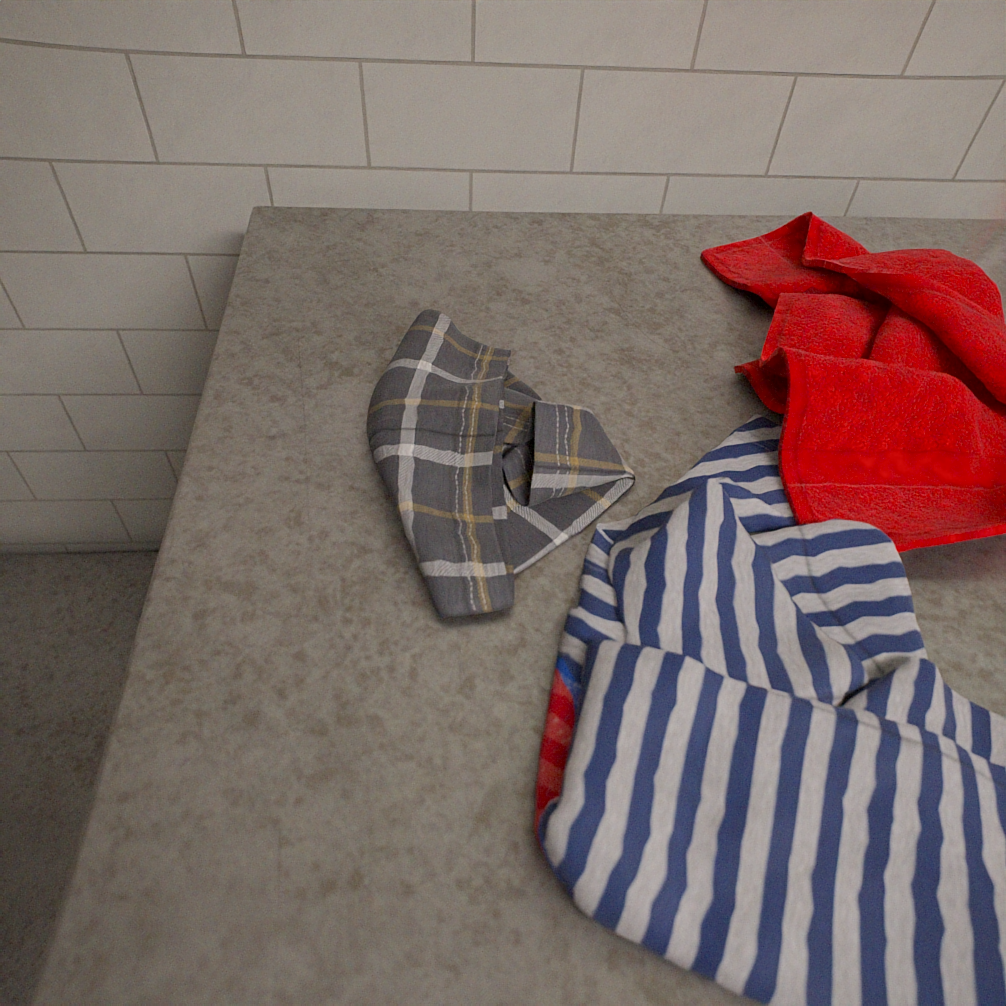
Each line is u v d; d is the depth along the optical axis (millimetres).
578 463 391
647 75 563
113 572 911
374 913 278
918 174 633
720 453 426
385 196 619
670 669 312
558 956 273
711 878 276
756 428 440
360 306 493
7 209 610
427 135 586
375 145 589
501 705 329
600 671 316
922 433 423
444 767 312
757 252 547
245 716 321
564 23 534
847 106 588
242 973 265
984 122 605
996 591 381
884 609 353
